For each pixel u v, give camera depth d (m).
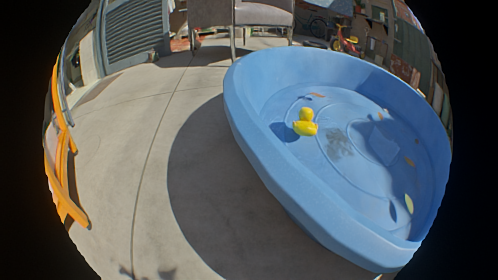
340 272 0.189
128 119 0.596
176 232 0.275
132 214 0.287
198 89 0.784
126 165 0.402
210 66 1.093
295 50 0.629
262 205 0.336
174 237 0.265
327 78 0.740
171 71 1.073
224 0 0.773
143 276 0.168
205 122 0.567
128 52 1.362
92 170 0.363
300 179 0.129
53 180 0.085
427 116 0.374
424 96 1.329
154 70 1.161
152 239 0.250
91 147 0.449
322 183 0.129
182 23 3.214
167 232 0.271
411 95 0.481
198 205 0.332
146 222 0.280
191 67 1.106
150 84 0.901
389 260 0.051
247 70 0.396
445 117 0.588
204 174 0.399
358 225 0.089
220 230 0.289
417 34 0.787
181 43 2.439
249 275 0.214
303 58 0.664
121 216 0.274
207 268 0.221
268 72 0.555
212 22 0.960
